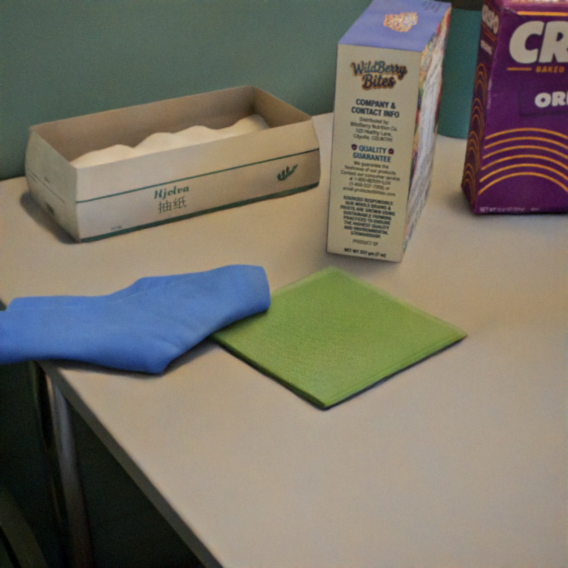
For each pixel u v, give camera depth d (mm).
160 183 882
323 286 808
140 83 1009
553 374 724
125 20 965
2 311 761
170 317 738
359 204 833
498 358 740
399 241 843
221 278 759
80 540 1172
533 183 908
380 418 680
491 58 851
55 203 889
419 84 761
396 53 751
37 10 915
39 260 850
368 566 567
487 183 910
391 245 848
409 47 752
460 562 570
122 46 978
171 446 653
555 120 877
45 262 848
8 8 901
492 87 859
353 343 745
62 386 726
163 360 710
